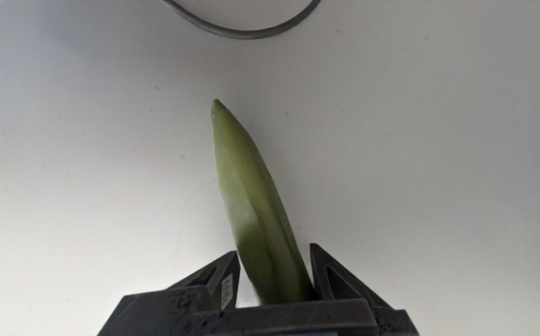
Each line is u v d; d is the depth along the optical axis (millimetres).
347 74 162
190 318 66
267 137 148
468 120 169
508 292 155
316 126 154
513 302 155
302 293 103
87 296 125
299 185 147
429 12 176
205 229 136
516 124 173
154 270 130
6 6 138
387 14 172
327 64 161
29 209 126
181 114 143
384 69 166
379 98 163
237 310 66
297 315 63
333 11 167
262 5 160
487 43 179
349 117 158
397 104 164
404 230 152
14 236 124
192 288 74
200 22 146
